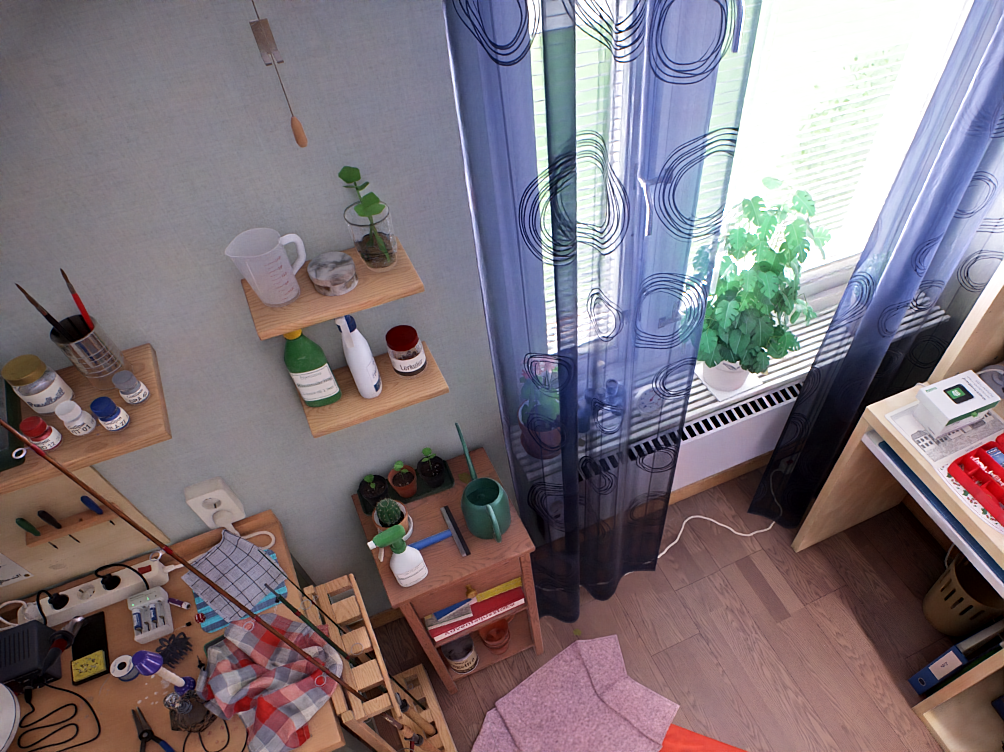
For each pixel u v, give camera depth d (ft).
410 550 4.582
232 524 4.900
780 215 4.808
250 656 4.369
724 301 4.681
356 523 5.672
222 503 4.612
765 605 7.397
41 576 4.479
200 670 4.412
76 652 4.445
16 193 2.788
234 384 4.045
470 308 4.419
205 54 2.721
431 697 6.546
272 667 4.410
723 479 8.215
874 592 7.497
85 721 4.215
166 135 2.883
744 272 4.542
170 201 3.096
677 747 6.525
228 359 3.892
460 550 4.960
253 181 3.195
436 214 3.773
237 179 3.156
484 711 6.725
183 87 2.775
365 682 4.446
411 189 3.590
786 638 7.187
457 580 4.897
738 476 8.353
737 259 4.598
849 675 6.968
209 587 4.722
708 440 6.675
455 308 4.362
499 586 5.758
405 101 3.223
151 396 3.363
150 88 2.725
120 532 4.498
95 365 3.243
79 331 3.277
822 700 6.821
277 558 4.881
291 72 2.913
